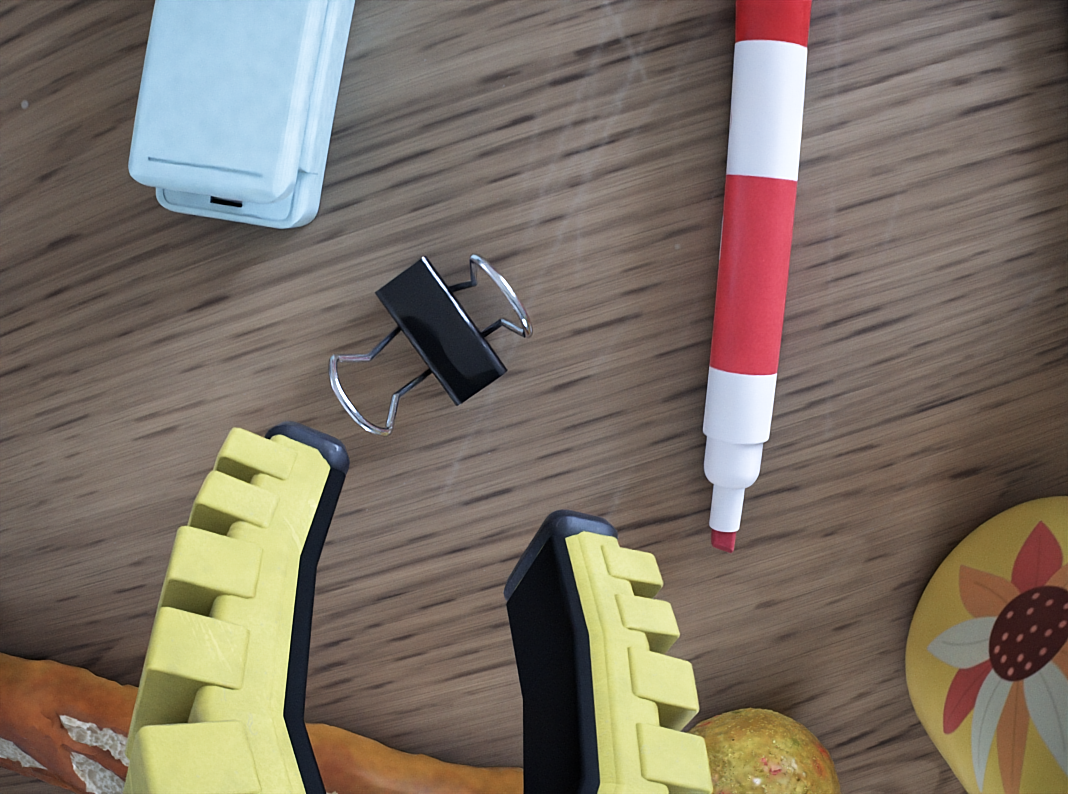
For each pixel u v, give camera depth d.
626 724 0.123
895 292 0.221
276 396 0.231
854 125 0.213
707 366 0.226
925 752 0.248
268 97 0.183
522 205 0.219
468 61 0.213
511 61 0.212
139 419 0.233
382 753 0.238
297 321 0.227
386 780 0.230
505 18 0.210
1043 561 0.196
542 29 0.211
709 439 0.220
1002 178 0.214
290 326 0.227
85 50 0.213
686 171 0.217
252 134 0.185
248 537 0.120
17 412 0.234
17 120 0.217
